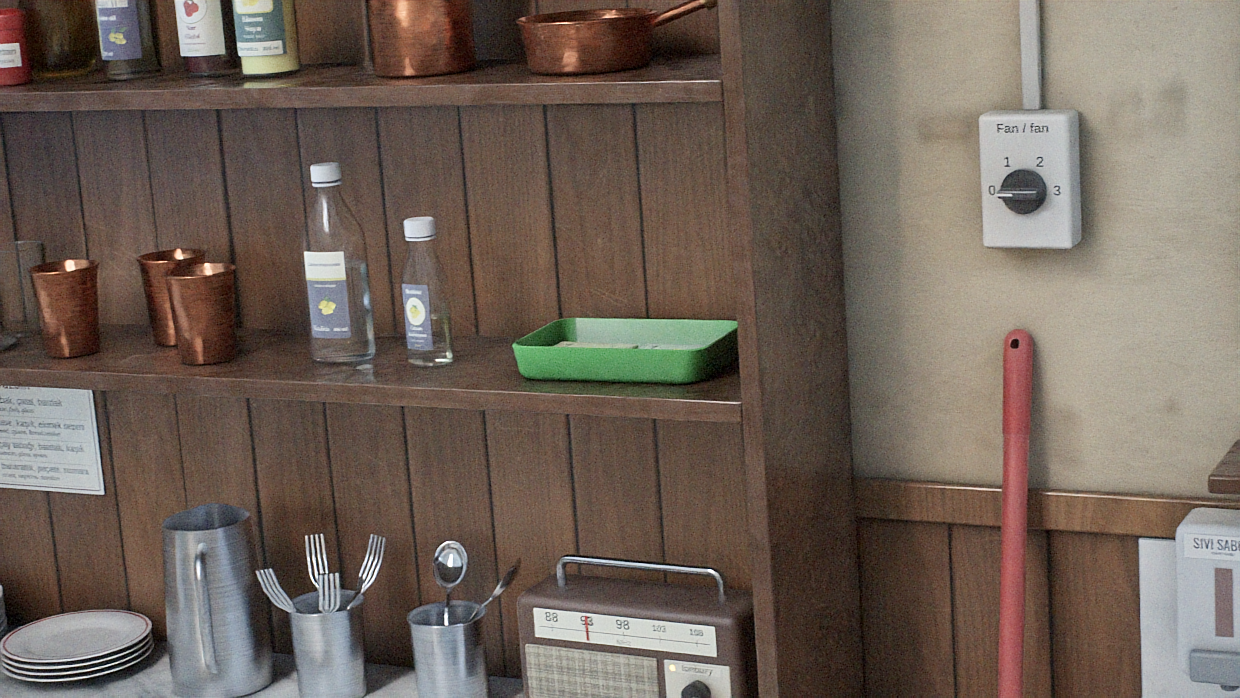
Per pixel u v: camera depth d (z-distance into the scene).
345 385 2.293
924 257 2.261
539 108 2.377
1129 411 2.207
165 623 2.740
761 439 2.111
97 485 2.735
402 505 2.558
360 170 2.486
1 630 2.741
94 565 2.767
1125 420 2.210
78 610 2.794
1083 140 2.168
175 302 2.408
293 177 2.524
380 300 2.511
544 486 2.474
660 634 2.284
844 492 2.302
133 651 2.649
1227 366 2.157
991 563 2.301
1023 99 2.169
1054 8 2.152
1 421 2.776
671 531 2.420
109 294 2.667
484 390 2.227
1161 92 2.127
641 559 2.443
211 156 2.564
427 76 2.252
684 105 2.307
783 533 2.160
